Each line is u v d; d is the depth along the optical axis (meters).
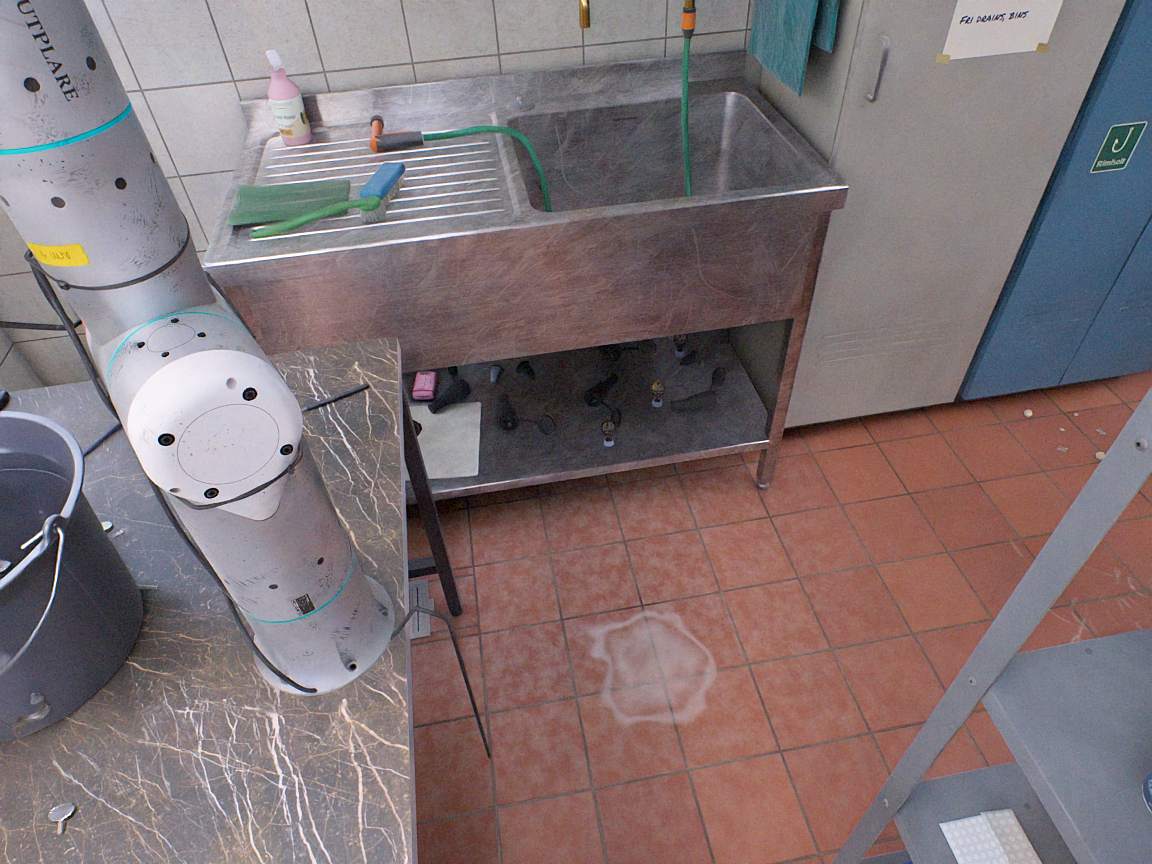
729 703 1.624
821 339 1.900
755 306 1.578
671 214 1.384
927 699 1.613
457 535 1.984
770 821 1.450
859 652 1.698
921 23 1.389
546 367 2.159
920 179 1.623
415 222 1.387
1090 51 1.486
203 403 0.529
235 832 0.708
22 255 1.849
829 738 1.561
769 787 1.496
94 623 0.782
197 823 0.715
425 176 1.519
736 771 1.521
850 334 1.903
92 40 0.466
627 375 2.119
